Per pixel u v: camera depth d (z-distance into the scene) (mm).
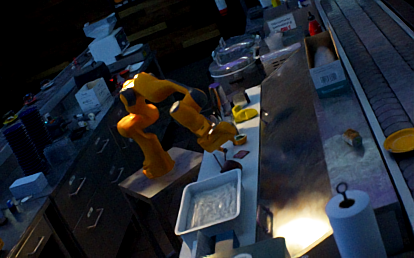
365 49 2668
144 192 2944
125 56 5612
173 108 2337
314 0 4114
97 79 4636
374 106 2047
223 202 1996
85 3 8185
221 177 2135
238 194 1935
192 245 1873
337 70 2157
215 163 2465
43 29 8418
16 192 3172
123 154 4253
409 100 1961
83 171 3538
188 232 1835
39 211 2895
